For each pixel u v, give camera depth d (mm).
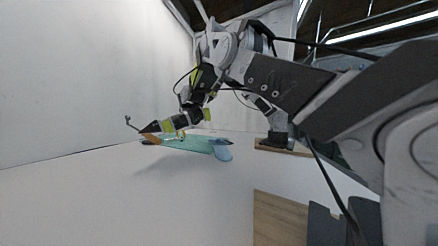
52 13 369
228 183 231
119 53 519
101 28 466
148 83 655
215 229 140
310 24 2363
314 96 80
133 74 582
